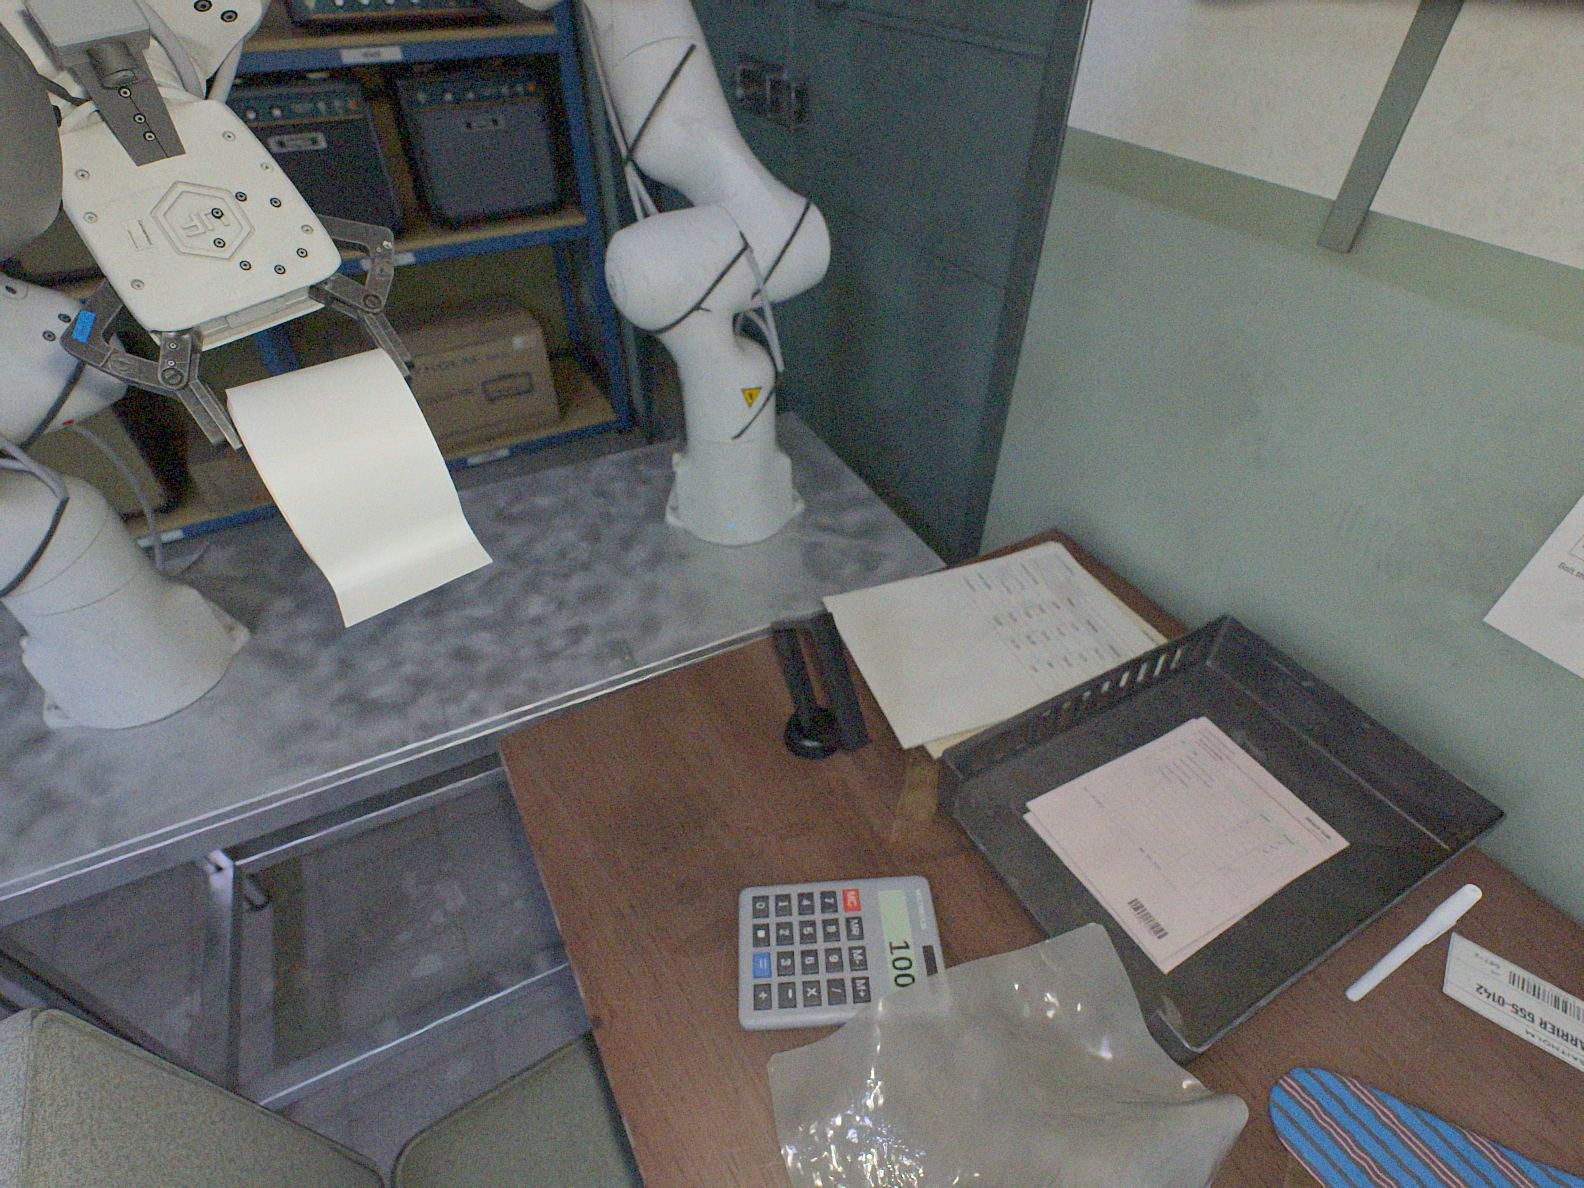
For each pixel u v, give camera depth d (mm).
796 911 588
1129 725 735
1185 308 730
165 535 2081
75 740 781
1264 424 698
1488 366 544
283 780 748
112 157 382
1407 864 631
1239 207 657
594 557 999
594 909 603
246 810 735
